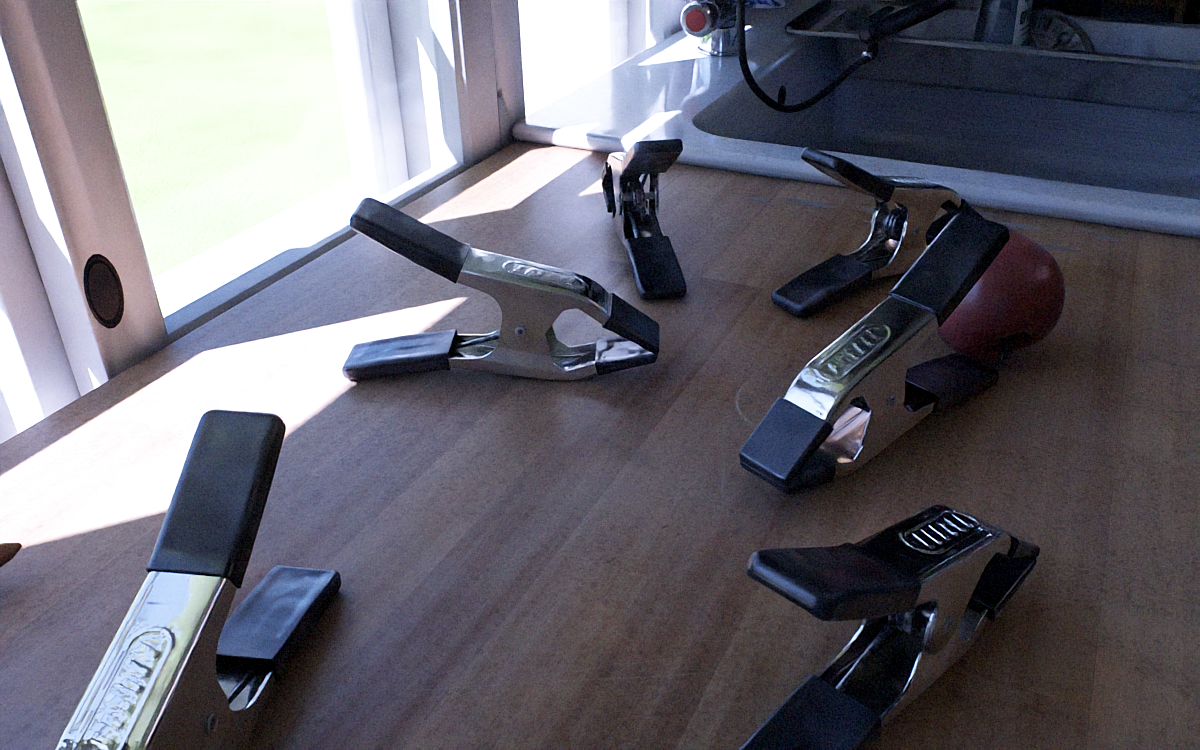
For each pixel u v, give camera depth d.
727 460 0.493
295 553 0.439
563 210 0.765
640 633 0.397
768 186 0.804
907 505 0.463
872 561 0.326
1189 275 0.662
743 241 0.714
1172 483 0.475
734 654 0.387
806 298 0.617
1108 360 0.571
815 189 0.797
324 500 0.470
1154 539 0.442
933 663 0.363
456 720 0.362
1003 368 0.564
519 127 0.895
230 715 0.338
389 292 0.651
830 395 0.454
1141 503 0.463
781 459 0.450
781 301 0.621
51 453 0.503
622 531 0.449
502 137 0.897
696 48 1.118
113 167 0.547
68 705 0.369
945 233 0.502
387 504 0.467
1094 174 1.245
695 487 0.475
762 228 0.733
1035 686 0.373
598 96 0.965
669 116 0.910
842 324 0.609
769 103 0.961
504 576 0.425
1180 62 1.015
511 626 0.401
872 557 0.329
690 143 0.847
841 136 1.340
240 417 0.356
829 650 0.389
